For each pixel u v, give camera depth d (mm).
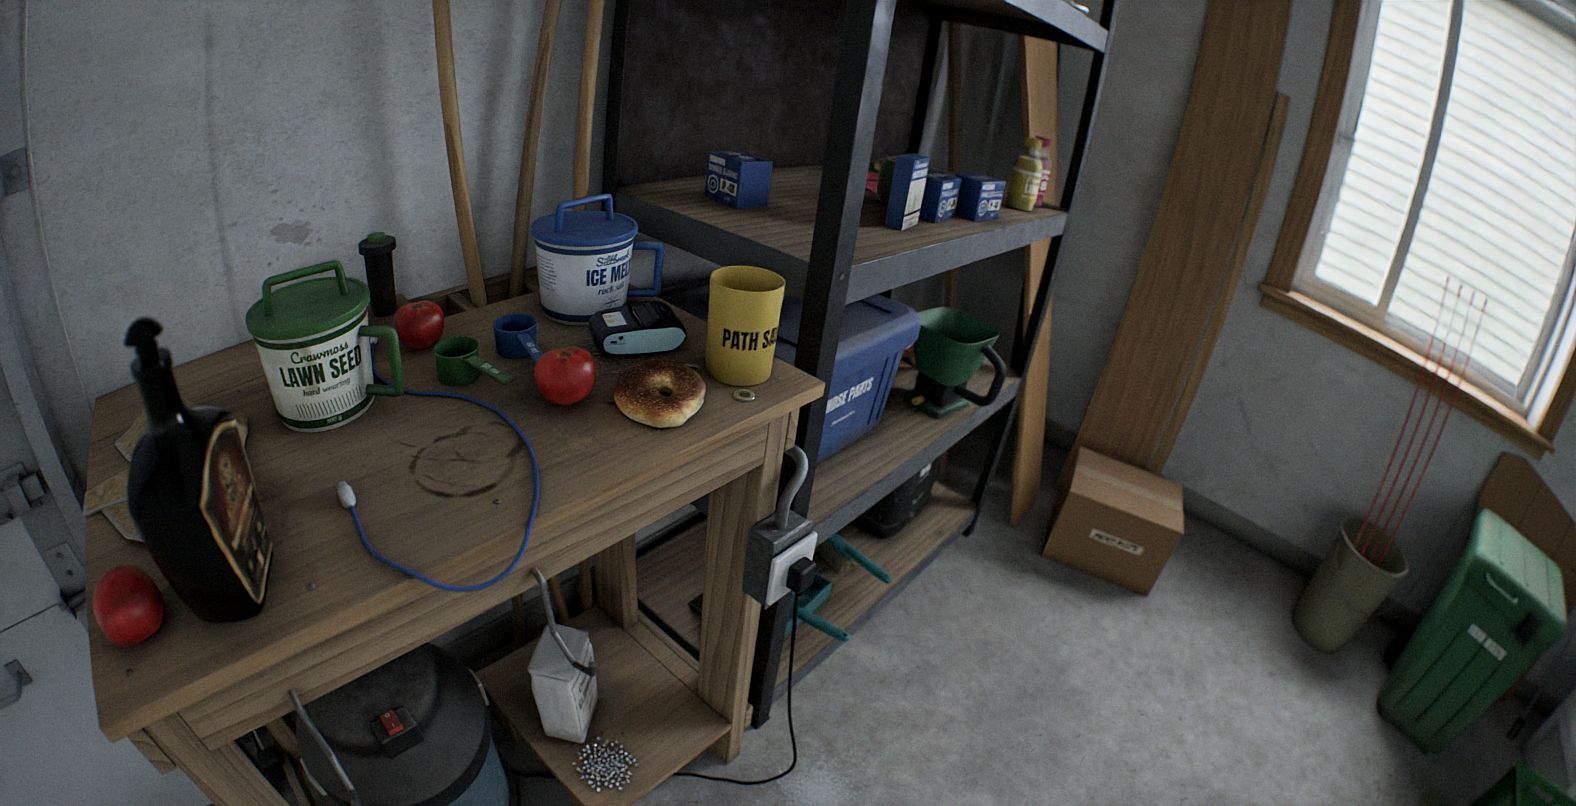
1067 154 2052
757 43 1129
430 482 535
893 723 1331
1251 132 1555
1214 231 1700
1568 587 1074
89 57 366
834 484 1173
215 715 342
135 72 430
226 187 601
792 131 1312
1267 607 1725
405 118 769
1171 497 1768
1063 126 2025
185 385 580
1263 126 1526
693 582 1494
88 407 515
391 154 777
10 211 346
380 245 739
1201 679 1472
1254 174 1658
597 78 983
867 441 1306
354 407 585
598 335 752
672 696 1147
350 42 650
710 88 1100
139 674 282
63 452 474
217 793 349
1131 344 1938
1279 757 1229
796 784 1177
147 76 446
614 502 636
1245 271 1778
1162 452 1986
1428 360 1469
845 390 1152
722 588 973
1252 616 1688
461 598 524
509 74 862
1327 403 1698
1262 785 1163
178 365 612
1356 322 1611
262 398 591
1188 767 1230
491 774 862
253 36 539
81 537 487
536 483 553
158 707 275
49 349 449
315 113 660
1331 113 1407
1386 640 1580
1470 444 1355
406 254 865
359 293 578
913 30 1459
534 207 1009
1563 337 1072
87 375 508
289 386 524
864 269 851
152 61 443
